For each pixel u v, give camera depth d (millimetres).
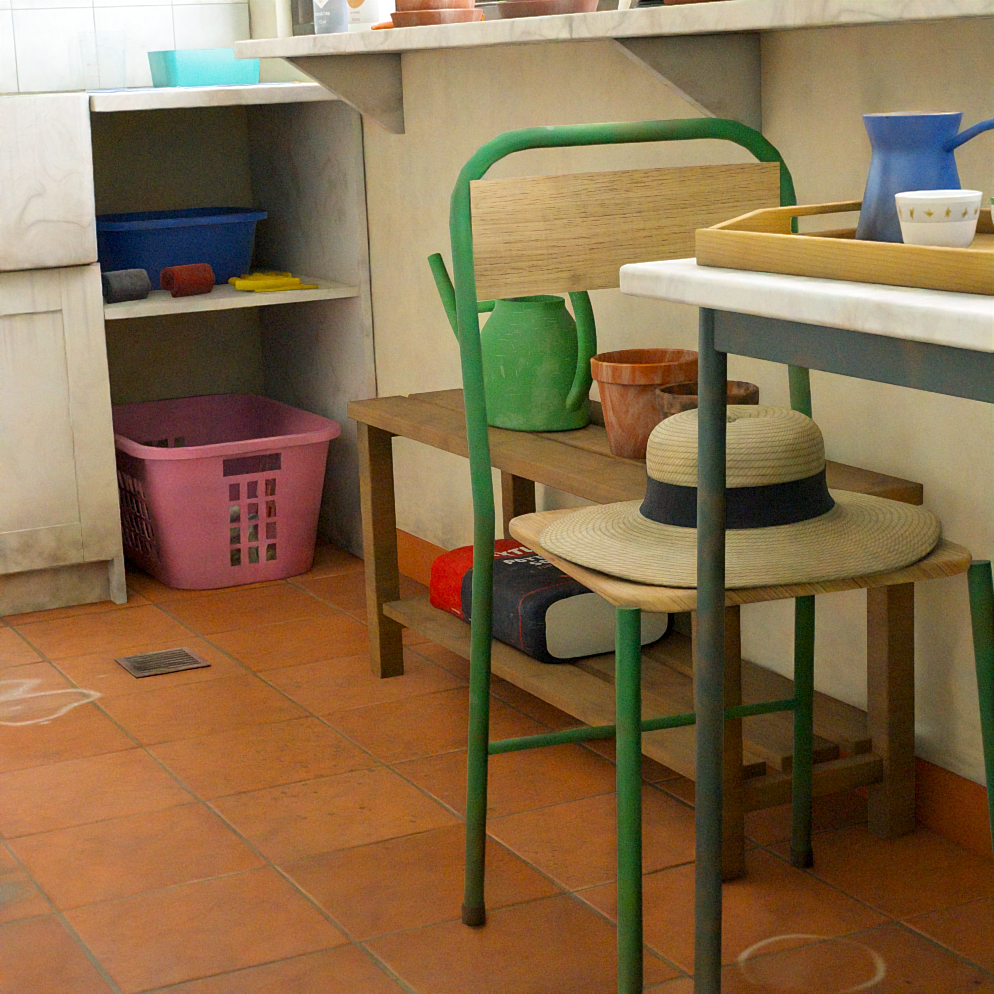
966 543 2340
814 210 1696
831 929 2192
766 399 2667
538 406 2766
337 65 3490
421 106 3491
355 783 2705
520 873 2380
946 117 1620
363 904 2311
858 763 2398
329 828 2547
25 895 2375
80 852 2505
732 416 1955
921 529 1908
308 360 4054
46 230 3474
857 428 2498
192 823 2585
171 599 3694
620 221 2155
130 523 3912
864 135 2413
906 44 2323
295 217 4019
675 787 2639
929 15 1877
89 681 3213
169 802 2664
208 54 3866
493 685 3106
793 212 1685
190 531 3703
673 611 1778
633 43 2498
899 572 1838
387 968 2150
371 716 2979
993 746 1899
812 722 2308
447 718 2956
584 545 1893
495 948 2183
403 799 2638
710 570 1717
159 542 3753
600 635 2795
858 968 2099
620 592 1797
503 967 2136
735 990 2061
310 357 4042
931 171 1629
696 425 1902
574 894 2319
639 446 2556
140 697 3118
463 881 2364
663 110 2802
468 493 3520
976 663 1896
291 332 4119
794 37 2512
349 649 3326
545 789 2654
